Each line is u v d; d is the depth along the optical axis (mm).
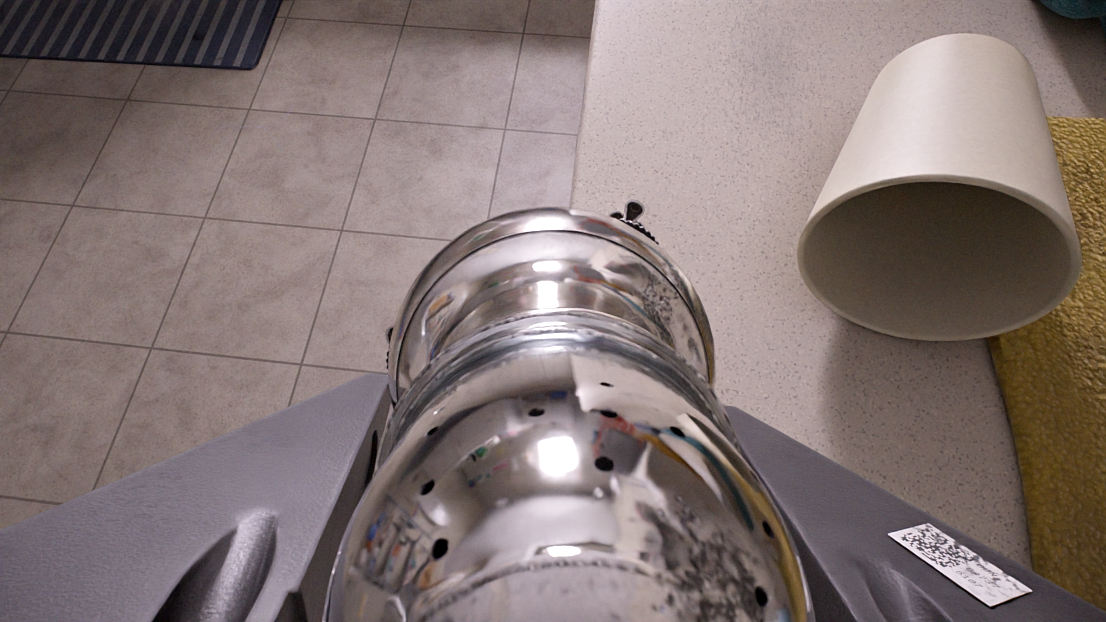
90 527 66
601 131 330
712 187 313
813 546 77
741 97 337
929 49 267
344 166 1452
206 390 1234
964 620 68
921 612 71
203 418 1211
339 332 1278
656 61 349
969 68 248
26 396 1239
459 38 1612
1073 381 262
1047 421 255
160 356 1267
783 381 271
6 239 1394
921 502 248
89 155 1486
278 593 60
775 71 344
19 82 1591
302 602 64
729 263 295
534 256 85
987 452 256
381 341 1267
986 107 230
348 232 1377
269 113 1525
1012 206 268
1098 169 306
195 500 72
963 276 273
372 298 1308
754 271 293
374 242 1365
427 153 1461
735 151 322
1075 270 216
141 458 1181
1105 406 258
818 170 316
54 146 1501
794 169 316
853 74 341
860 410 264
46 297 1331
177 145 1492
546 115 1498
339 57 1596
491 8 1654
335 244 1365
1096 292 280
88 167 1472
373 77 1564
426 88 1544
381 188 1423
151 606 57
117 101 1555
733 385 270
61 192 1444
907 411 264
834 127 327
